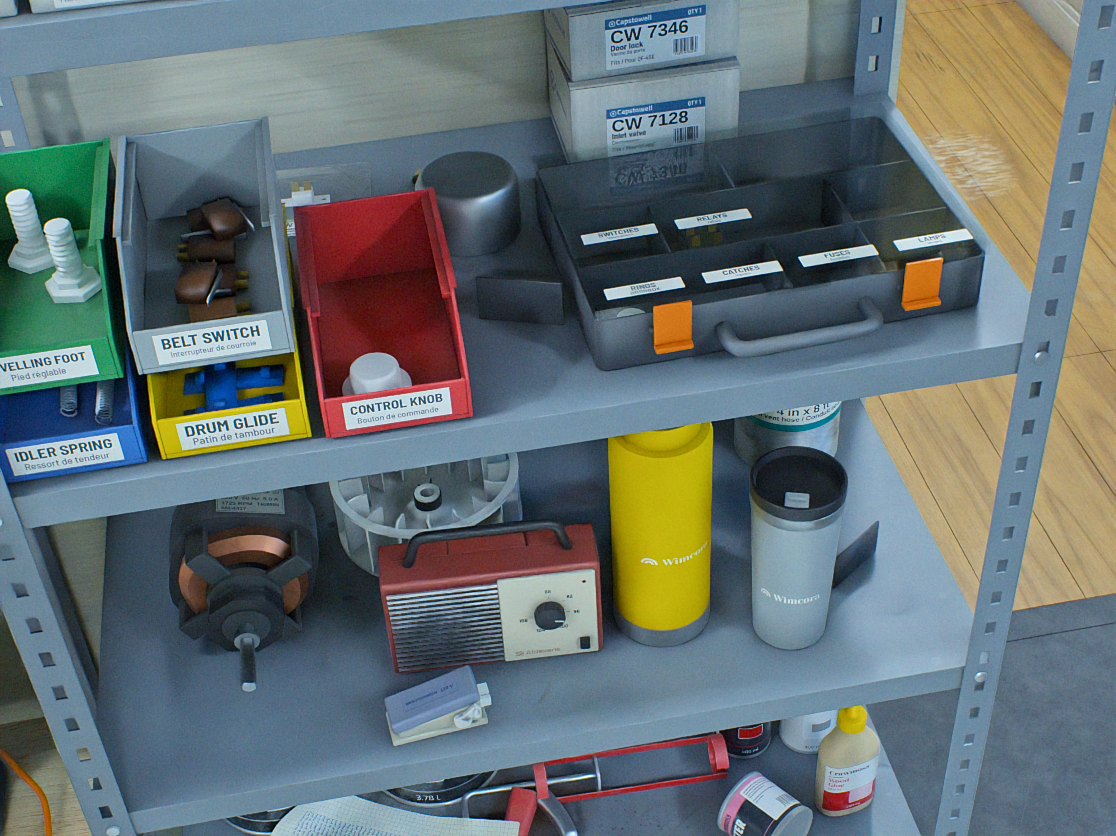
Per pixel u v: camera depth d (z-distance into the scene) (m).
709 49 1.324
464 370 1.108
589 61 1.305
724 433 1.656
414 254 1.256
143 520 1.598
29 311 1.117
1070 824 1.878
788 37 1.471
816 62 1.493
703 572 1.398
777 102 1.458
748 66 1.483
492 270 1.274
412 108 1.448
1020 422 1.217
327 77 1.413
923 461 2.377
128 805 1.330
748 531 1.543
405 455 1.131
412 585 1.353
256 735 1.380
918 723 2.003
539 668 1.423
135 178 1.173
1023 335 1.175
